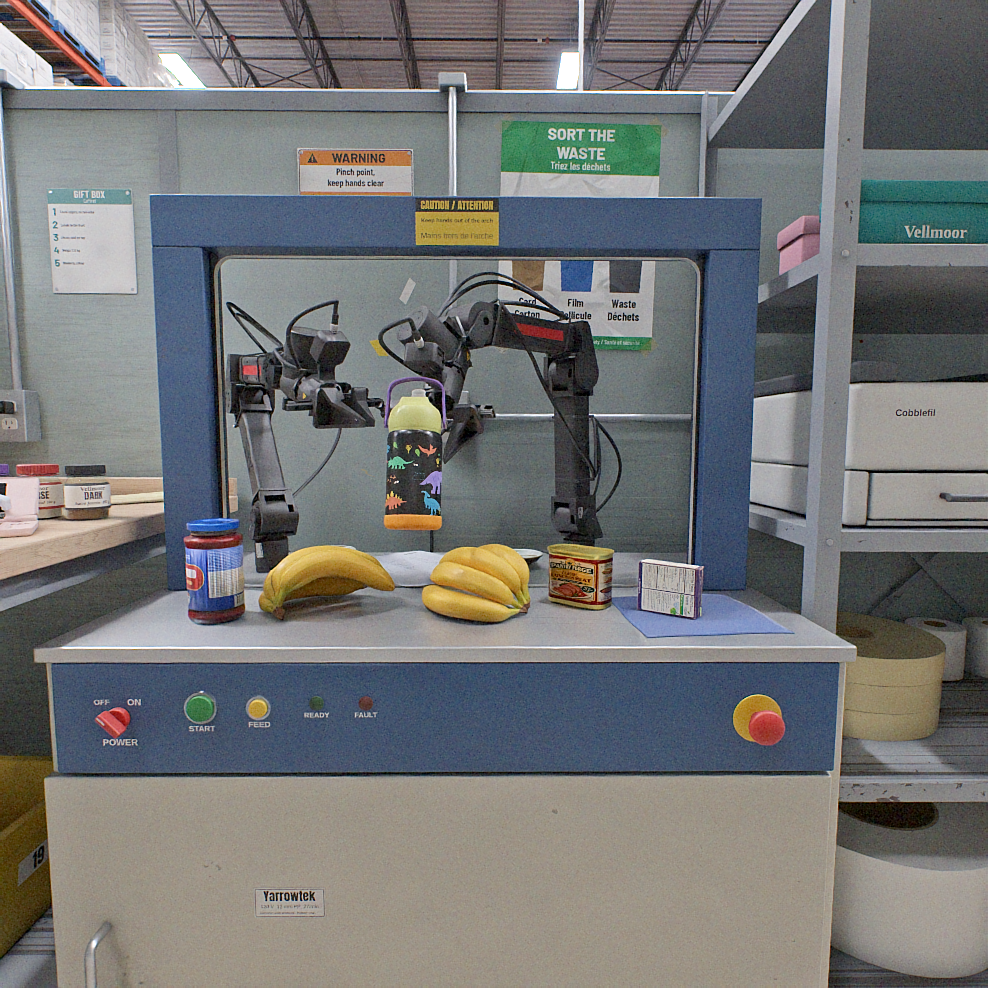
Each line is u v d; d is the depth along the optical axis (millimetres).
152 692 745
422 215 961
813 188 1402
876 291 994
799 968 787
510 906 775
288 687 746
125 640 765
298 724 751
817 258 892
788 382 1085
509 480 1457
